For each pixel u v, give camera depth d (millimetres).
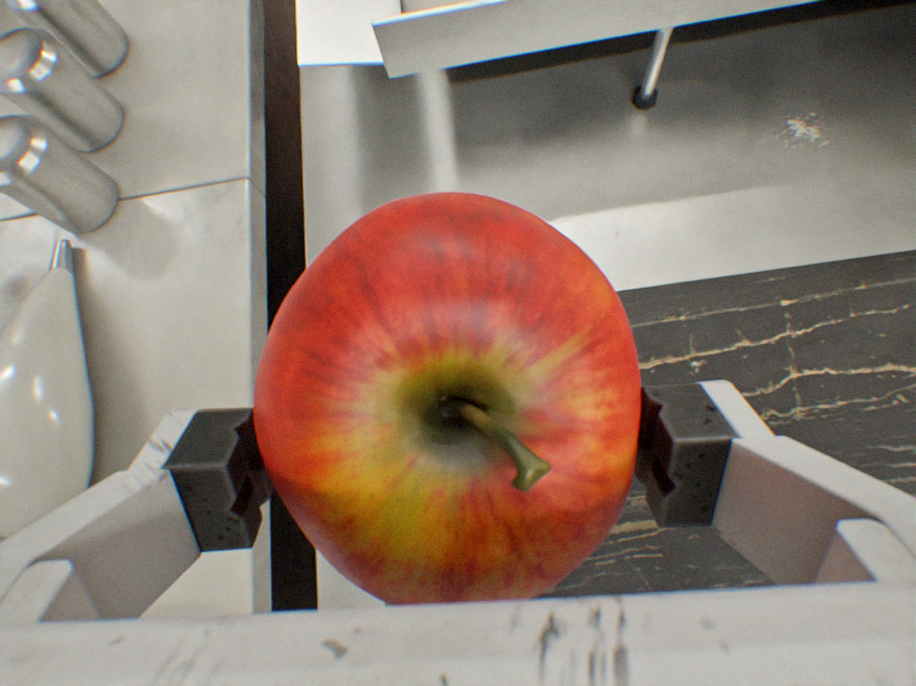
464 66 549
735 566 403
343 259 80
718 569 404
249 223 536
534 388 76
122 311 528
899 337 428
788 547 78
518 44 432
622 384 80
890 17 503
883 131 476
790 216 467
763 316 446
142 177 565
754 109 497
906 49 493
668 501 88
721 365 440
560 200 498
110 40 585
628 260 476
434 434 80
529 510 73
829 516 72
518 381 76
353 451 75
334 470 76
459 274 74
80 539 73
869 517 67
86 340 525
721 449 83
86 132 556
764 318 445
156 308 524
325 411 76
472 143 525
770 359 437
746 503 83
